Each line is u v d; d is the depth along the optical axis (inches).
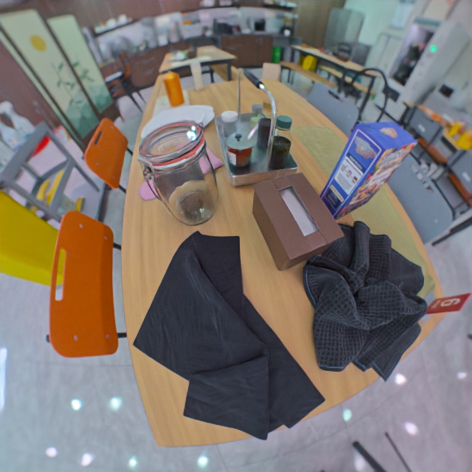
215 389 8.39
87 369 29.19
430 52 36.76
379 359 8.41
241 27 92.45
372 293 9.06
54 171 33.24
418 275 10.14
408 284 10.03
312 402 7.66
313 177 15.61
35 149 92.80
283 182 11.16
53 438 17.36
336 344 8.81
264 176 14.44
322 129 19.67
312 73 71.47
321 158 16.86
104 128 20.31
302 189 10.89
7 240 14.75
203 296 10.83
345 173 9.81
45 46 19.89
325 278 10.56
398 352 8.35
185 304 10.96
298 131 19.16
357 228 11.98
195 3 66.76
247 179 14.38
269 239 11.60
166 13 68.16
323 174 15.82
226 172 15.97
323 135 18.99
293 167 15.26
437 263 38.99
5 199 14.68
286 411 7.60
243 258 12.33
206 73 116.71
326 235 9.43
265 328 9.90
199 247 12.23
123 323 35.87
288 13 81.95
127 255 12.57
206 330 10.22
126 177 57.70
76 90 37.81
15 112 69.62
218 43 96.56
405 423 19.71
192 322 10.44
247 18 83.29
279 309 10.74
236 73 65.45
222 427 7.26
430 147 42.95
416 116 30.57
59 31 24.03
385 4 46.45
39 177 31.32
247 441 23.51
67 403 23.35
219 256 12.17
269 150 12.02
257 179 14.62
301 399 7.89
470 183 21.46
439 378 22.92
